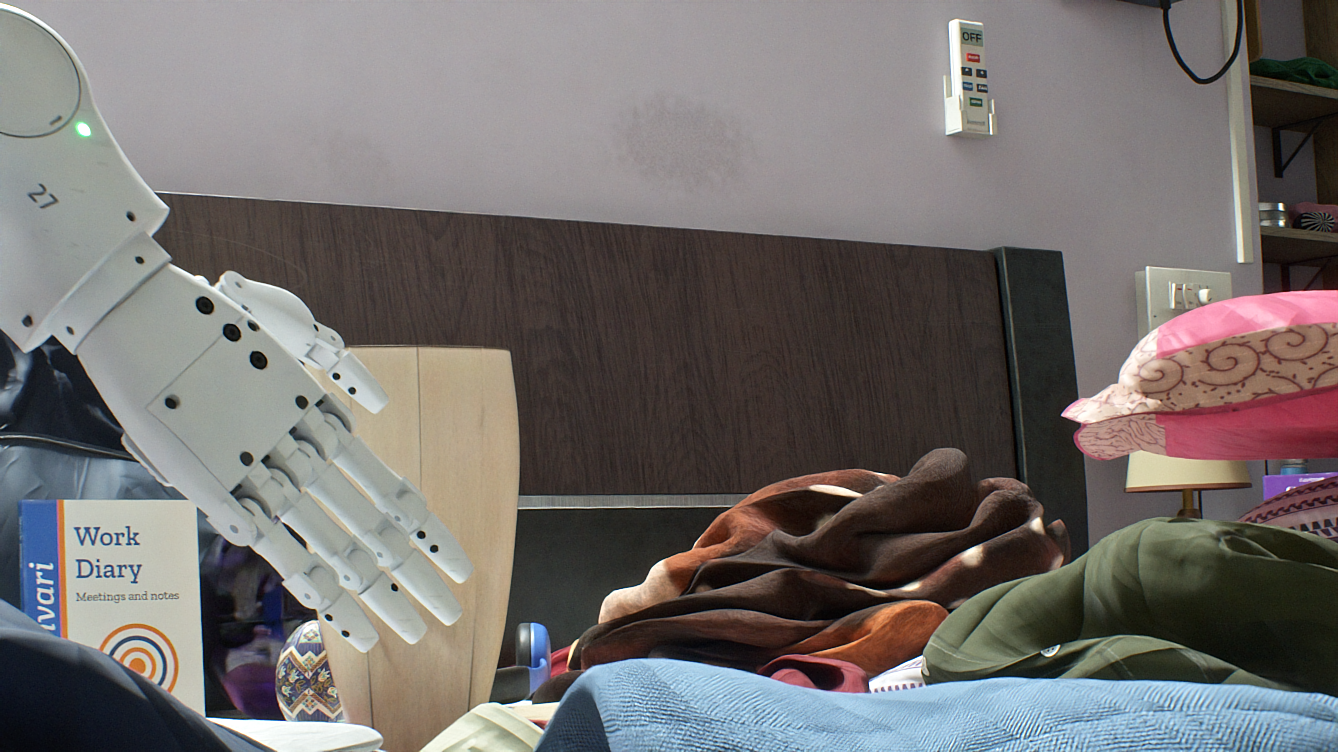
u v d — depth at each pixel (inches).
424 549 31.97
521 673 73.40
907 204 106.45
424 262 88.82
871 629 58.77
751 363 96.75
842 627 59.02
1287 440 44.18
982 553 59.70
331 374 33.75
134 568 55.95
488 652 52.63
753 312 97.39
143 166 85.20
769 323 97.75
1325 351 38.52
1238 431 44.15
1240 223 119.17
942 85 108.56
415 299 88.23
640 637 60.79
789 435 97.14
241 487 30.02
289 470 30.63
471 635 52.37
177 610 56.37
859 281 101.12
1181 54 118.61
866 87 105.83
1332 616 26.75
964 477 62.70
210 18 87.40
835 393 99.00
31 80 29.07
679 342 94.87
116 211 29.23
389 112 91.46
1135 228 115.05
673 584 64.87
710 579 62.98
